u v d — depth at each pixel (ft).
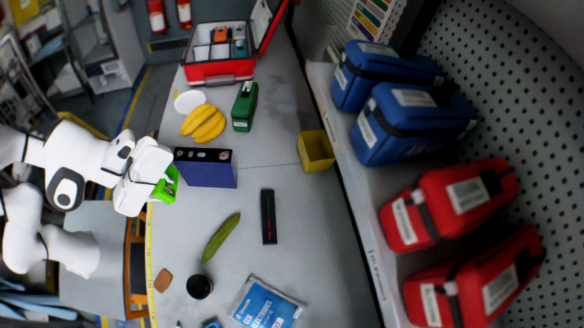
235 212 2.081
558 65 0.394
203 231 1.902
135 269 2.820
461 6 0.811
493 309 0.342
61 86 4.468
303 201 2.298
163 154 1.304
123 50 5.033
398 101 0.708
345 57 0.958
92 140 0.863
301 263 1.934
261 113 2.870
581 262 0.283
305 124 2.910
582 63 0.230
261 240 1.984
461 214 0.492
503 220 0.774
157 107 6.158
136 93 6.319
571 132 0.397
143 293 2.637
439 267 0.602
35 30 2.519
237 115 2.319
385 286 0.713
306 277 1.867
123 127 5.454
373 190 0.952
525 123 0.635
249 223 2.051
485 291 0.373
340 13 2.245
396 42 1.293
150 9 4.843
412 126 0.718
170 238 1.777
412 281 0.643
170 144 2.332
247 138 2.601
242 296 1.621
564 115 0.422
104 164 0.928
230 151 1.830
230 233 1.955
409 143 0.831
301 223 2.160
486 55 0.771
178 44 6.909
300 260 1.949
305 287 1.811
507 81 0.691
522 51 0.560
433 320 0.490
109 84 5.841
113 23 4.016
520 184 0.684
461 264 0.481
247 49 3.097
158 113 6.034
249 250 1.906
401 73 0.937
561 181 0.459
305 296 1.763
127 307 1.430
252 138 2.616
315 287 1.826
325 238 2.118
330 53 2.412
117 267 1.577
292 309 1.624
